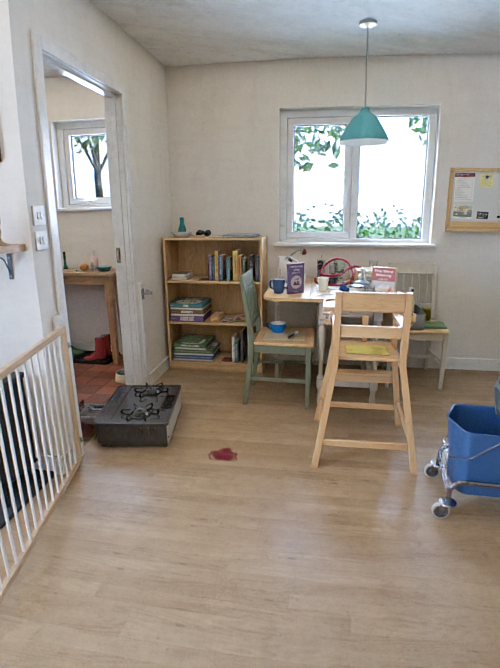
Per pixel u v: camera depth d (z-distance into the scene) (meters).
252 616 1.410
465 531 1.778
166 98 3.447
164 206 3.518
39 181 1.943
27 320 2.016
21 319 2.019
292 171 3.546
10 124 1.788
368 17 2.503
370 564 1.622
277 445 2.485
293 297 2.793
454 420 2.032
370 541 1.740
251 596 1.489
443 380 3.407
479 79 3.077
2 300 2.010
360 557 1.657
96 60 2.363
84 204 3.881
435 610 1.414
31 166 1.882
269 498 2.020
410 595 1.478
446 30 2.656
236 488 2.097
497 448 1.742
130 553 1.684
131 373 3.139
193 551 1.697
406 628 1.353
